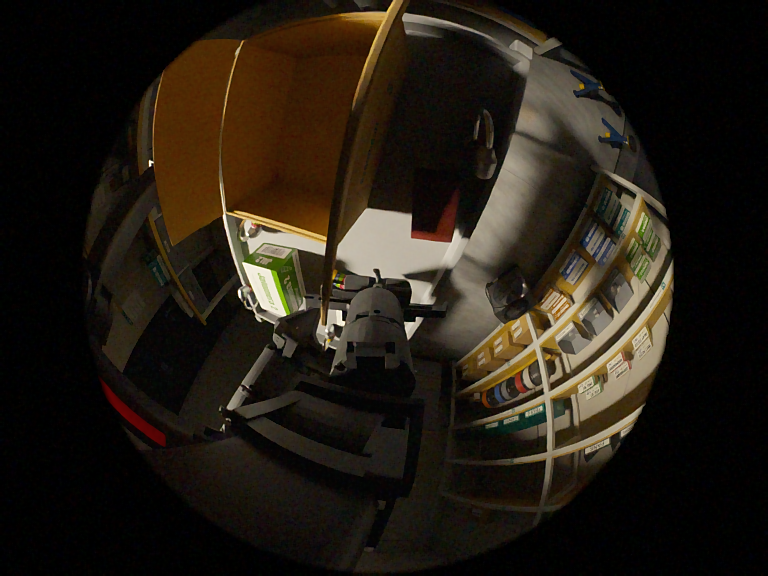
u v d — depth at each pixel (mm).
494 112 129
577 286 876
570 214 726
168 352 945
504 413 853
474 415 1633
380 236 279
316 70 125
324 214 199
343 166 52
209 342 1689
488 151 117
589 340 557
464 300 1417
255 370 160
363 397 83
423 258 287
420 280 315
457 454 1440
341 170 53
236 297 2220
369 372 104
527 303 889
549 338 779
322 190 244
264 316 504
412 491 1070
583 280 832
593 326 580
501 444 973
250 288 394
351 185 141
